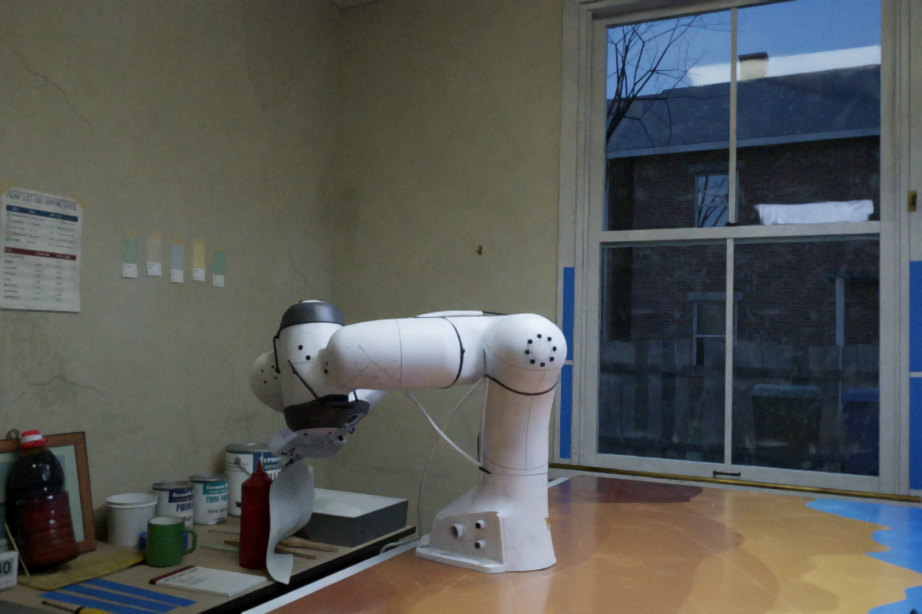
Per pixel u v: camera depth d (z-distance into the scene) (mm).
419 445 2802
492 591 1116
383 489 2855
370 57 2971
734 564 1289
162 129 2254
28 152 1886
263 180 2645
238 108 2535
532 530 1238
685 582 1183
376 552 2159
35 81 1901
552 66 2658
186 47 2335
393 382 1221
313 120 2891
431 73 2856
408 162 2878
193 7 2359
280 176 2724
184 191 2330
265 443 2499
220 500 2250
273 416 2696
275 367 1335
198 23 2378
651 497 1848
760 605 1085
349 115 2999
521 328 1187
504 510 1229
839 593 1148
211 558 1896
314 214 2899
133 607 1542
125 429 2142
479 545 1231
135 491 2173
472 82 2783
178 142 2308
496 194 2723
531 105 2684
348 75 3010
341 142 3008
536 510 1246
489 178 2737
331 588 1111
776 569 1266
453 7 2831
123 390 2136
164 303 2263
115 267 2111
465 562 1228
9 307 1837
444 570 1213
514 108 2710
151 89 2218
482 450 1255
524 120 2692
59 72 1959
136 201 2173
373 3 2978
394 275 2880
